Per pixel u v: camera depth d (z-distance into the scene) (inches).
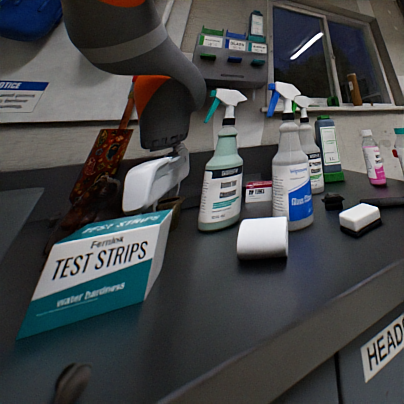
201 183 25.59
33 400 5.21
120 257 8.56
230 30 39.77
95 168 17.60
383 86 62.16
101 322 7.39
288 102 18.56
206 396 5.31
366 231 12.29
